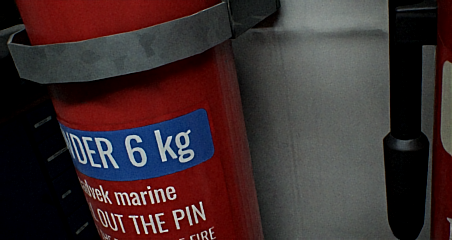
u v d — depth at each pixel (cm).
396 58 23.3
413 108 24.1
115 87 27.7
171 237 32.5
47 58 26.2
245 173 35.6
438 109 21.4
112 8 25.6
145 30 25.2
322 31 36.8
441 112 21.0
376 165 40.1
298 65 39.2
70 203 195.7
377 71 36.2
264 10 33.8
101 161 30.4
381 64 35.8
